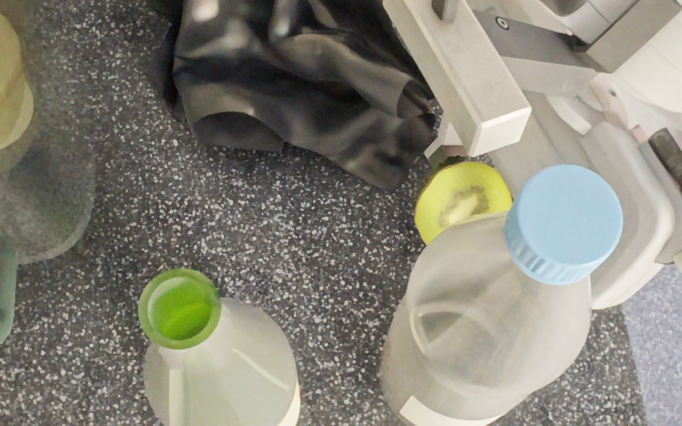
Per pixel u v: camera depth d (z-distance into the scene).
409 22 0.397
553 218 0.270
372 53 0.545
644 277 0.465
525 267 0.283
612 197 0.273
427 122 0.585
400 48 0.545
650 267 0.457
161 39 0.613
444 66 0.378
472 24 0.388
